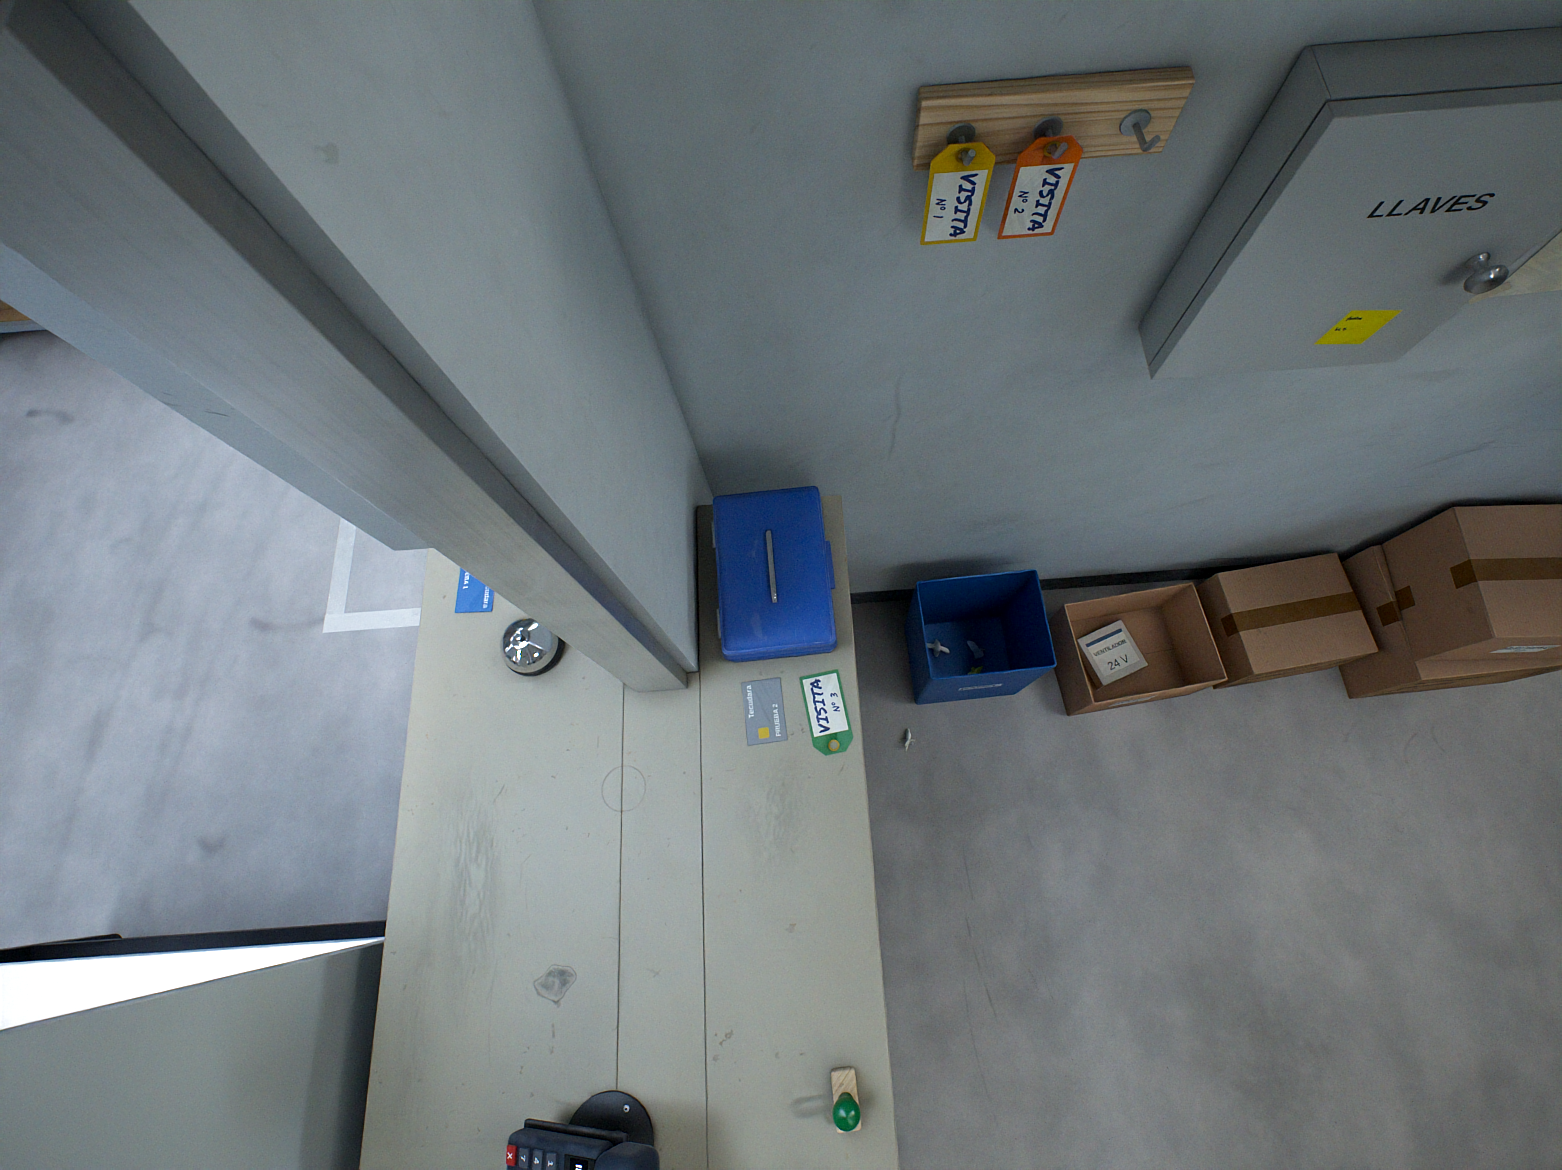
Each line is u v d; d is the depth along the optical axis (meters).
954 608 1.887
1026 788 1.859
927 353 0.976
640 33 0.568
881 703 1.938
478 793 1.000
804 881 0.952
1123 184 0.735
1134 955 1.732
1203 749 1.877
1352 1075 1.643
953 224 0.711
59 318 0.380
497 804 0.994
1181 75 0.617
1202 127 0.679
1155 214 0.775
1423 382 1.128
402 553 2.115
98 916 1.825
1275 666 1.740
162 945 1.594
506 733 1.025
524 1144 0.790
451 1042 0.905
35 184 0.228
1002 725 1.911
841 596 1.074
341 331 0.313
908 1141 1.627
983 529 1.576
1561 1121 1.605
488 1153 0.867
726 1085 0.882
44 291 0.362
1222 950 1.730
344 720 1.965
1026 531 1.603
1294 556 1.891
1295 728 1.887
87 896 1.841
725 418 1.094
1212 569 1.948
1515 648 1.567
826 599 0.995
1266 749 1.873
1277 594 1.796
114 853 1.872
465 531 0.490
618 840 0.975
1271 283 0.766
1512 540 1.542
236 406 0.342
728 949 0.929
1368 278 0.768
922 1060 1.676
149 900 1.834
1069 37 0.593
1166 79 0.616
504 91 0.475
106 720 1.983
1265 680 1.922
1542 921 1.730
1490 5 0.591
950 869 1.803
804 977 0.917
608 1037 0.902
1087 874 1.791
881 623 2.008
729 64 0.595
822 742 1.007
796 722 1.018
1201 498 1.496
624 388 0.737
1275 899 1.761
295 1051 0.889
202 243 0.253
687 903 0.948
